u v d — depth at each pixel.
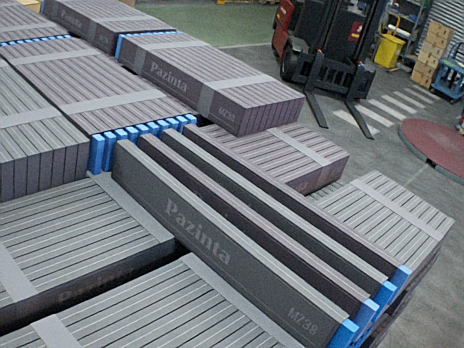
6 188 0.538
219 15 8.482
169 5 8.261
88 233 0.546
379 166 4.716
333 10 5.529
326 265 0.520
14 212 0.534
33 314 0.453
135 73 1.058
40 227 0.528
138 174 0.607
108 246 0.538
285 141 0.899
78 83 0.748
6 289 0.432
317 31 5.707
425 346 2.655
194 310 0.491
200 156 0.651
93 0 1.232
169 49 1.003
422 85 8.331
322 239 0.560
